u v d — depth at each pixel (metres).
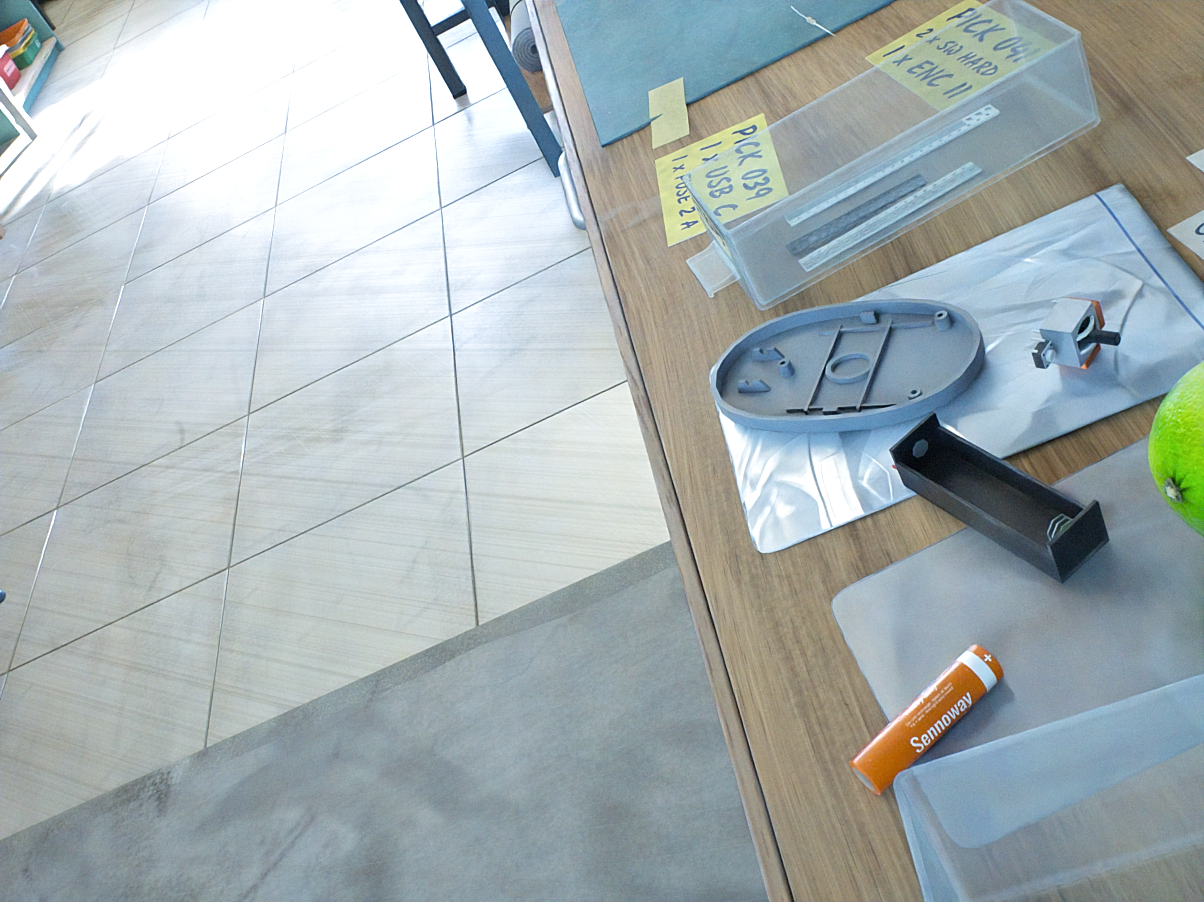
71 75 4.705
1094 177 0.452
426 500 1.918
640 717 1.451
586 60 0.707
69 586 2.183
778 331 0.460
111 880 1.633
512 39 2.498
